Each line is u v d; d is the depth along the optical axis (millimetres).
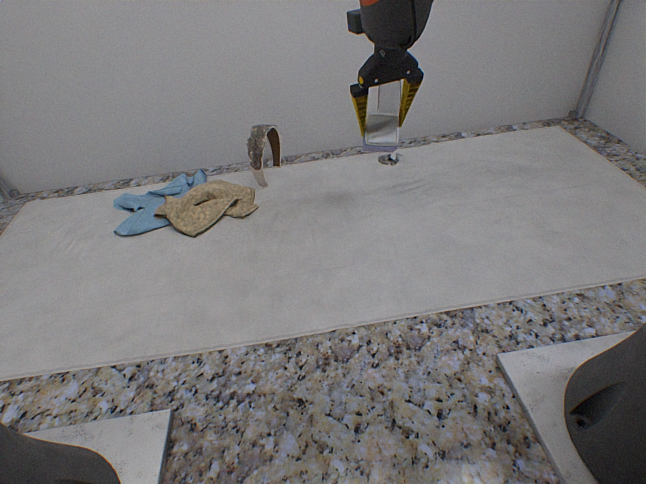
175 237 904
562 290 690
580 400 493
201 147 1107
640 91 979
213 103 1036
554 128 1142
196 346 667
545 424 508
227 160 1141
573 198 885
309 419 556
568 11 1007
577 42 1059
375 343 642
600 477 450
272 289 753
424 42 1009
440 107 1124
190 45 945
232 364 635
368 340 647
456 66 1057
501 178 971
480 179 975
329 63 1011
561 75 1111
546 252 764
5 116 991
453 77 1075
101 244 909
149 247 884
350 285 743
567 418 504
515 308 670
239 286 766
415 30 531
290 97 1052
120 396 609
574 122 1161
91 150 1072
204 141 1097
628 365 433
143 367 646
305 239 858
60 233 957
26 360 676
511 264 748
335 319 682
